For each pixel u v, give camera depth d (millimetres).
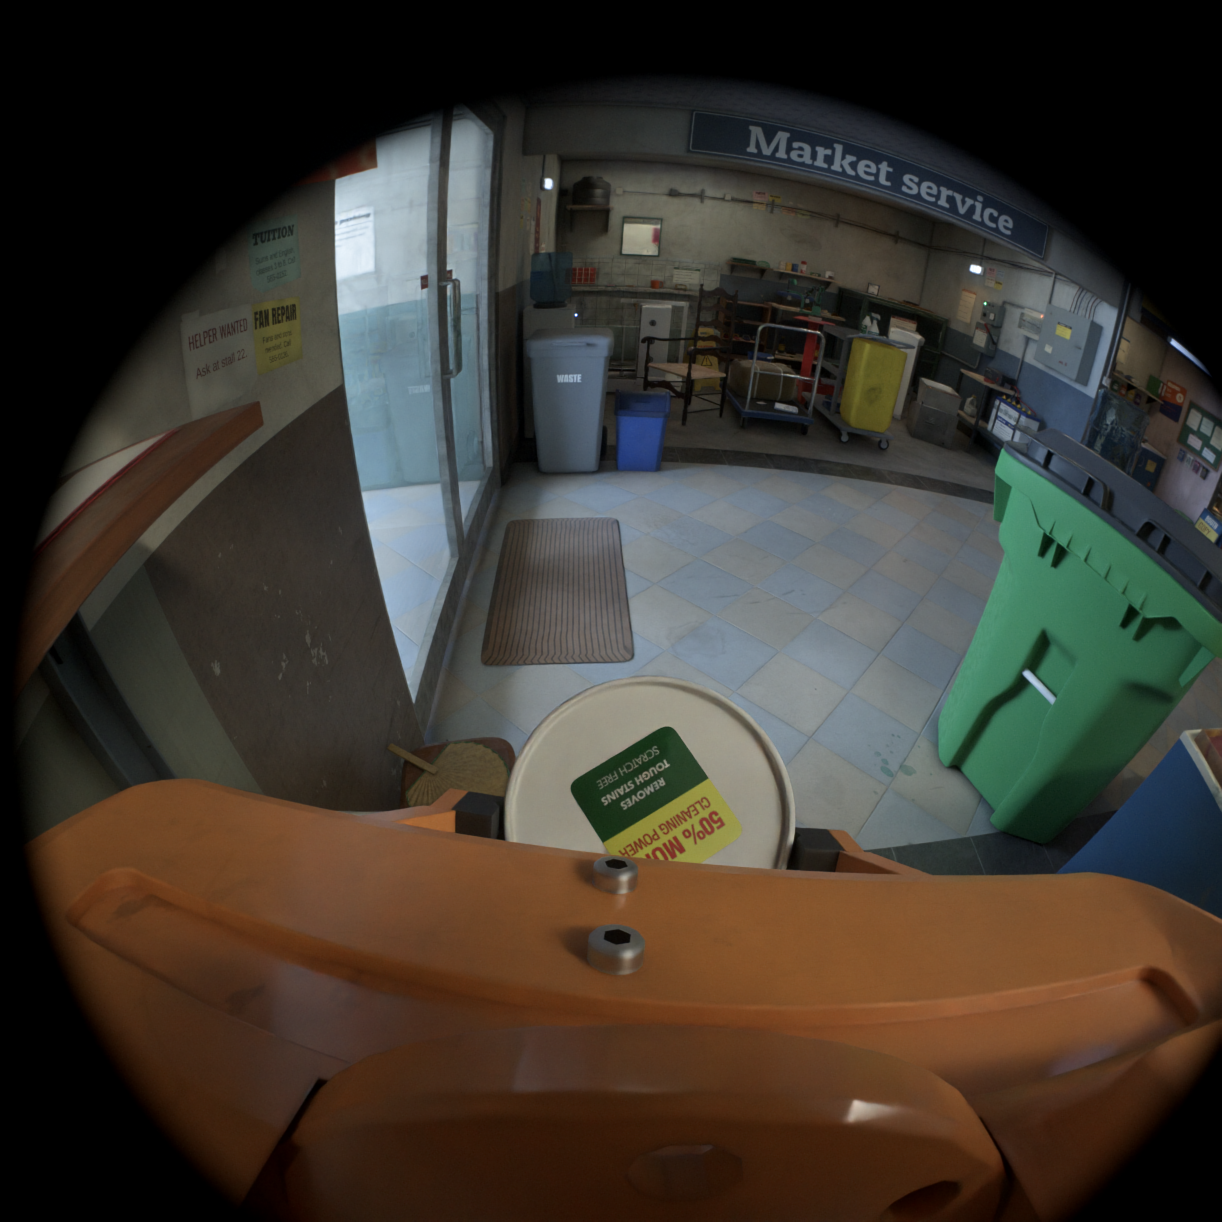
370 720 1159
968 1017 52
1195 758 757
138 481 186
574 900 69
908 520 3164
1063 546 1095
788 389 4078
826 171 2092
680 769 134
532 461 3280
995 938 65
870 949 63
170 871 52
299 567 794
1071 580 1152
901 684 2101
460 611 2199
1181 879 768
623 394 2911
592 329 2664
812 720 1931
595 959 56
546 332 2573
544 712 1864
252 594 652
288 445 690
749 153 2026
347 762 1023
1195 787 756
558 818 129
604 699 140
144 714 422
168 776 445
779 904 74
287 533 737
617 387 4408
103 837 52
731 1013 52
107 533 154
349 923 55
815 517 3008
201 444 216
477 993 51
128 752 389
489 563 2447
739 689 2005
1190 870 746
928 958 61
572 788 132
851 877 85
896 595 2537
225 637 589
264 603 689
